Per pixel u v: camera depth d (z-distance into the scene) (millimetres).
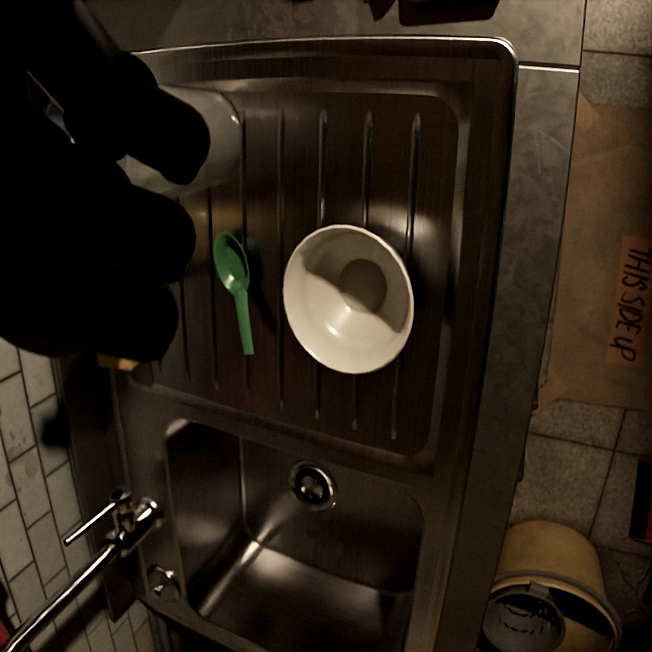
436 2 390
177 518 715
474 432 481
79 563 711
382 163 452
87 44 87
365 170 457
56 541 663
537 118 385
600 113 1054
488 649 1371
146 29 505
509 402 461
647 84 998
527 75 379
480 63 388
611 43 1004
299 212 498
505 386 459
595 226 1127
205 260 560
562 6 353
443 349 474
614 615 1116
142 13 501
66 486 675
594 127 1067
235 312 563
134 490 727
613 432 1240
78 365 658
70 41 84
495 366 458
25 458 602
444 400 485
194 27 482
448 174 431
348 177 468
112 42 93
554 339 1239
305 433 568
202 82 493
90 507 707
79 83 89
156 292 82
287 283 461
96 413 702
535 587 1139
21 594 608
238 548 873
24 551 609
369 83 431
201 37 482
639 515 1263
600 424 1249
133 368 619
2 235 67
